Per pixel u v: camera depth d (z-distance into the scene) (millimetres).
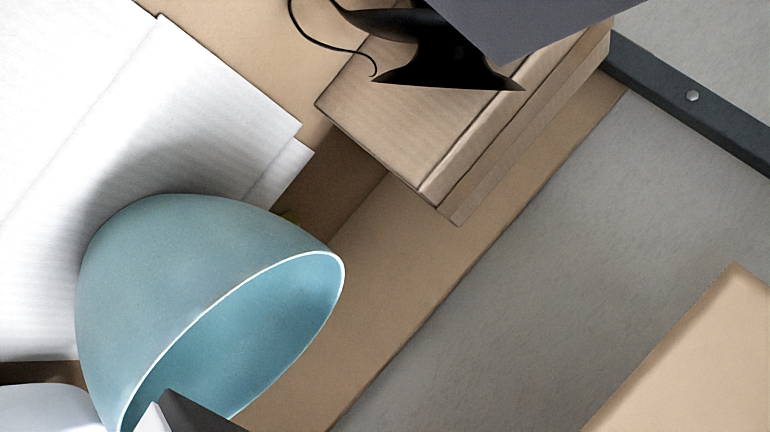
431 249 683
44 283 420
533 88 511
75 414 433
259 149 500
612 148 676
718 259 626
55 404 427
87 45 328
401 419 688
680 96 606
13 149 336
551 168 661
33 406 415
